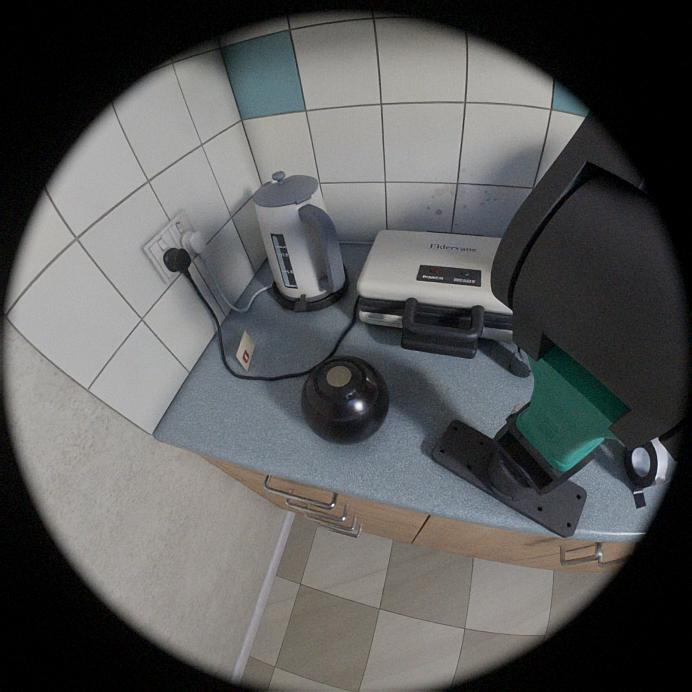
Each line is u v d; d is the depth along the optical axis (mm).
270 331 616
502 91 439
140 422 472
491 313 471
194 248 495
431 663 851
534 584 950
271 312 651
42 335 310
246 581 898
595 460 382
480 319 444
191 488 622
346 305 634
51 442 337
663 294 64
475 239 534
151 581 517
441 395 478
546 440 220
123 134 356
